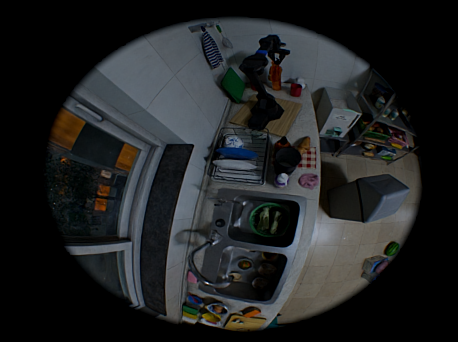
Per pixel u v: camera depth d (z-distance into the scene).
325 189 1.336
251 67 0.405
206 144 0.724
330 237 1.153
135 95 0.270
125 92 0.237
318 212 1.281
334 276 0.948
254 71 0.406
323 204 1.293
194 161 0.638
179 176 0.512
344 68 0.543
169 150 0.568
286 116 0.777
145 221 0.487
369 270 0.701
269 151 0.747
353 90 0.724
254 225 0.822
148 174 0.512
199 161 0.682
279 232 0.706
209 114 0.693
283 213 0.759
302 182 0.641
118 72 0.183
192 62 0.428
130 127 0.385
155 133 0.488
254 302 0.475
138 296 0.335
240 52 0.667
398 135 0.751
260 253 0.752
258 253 0.755
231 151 0.583
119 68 0.178
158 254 0.429
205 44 0.404
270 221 0.805
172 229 0.519
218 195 0.731
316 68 0.662
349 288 0.776
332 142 1.394
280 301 0.448
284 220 0.790
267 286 0.611
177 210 0.550
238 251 0.786
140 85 0.269
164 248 0.432
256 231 0.731
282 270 0.546
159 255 0.426
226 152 0.600
